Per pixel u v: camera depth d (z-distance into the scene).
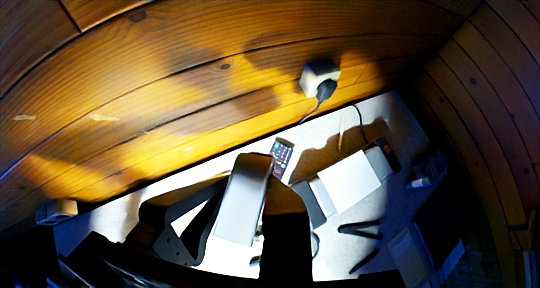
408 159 0.520
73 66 0.106
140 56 0.147
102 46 0.112
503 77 0.288
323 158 0.489
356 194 0.384
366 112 0.574
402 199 0.462
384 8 0.221
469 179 0.517
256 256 0.376
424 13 0.258
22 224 0.212
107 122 0.192
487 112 0.385
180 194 0.088
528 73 0.197
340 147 0.496
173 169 0.443
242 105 0.331
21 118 0.091
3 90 0.056
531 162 0.243
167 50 0.159
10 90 0.064
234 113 0.343
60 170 0.197
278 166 0.454
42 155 0.148
